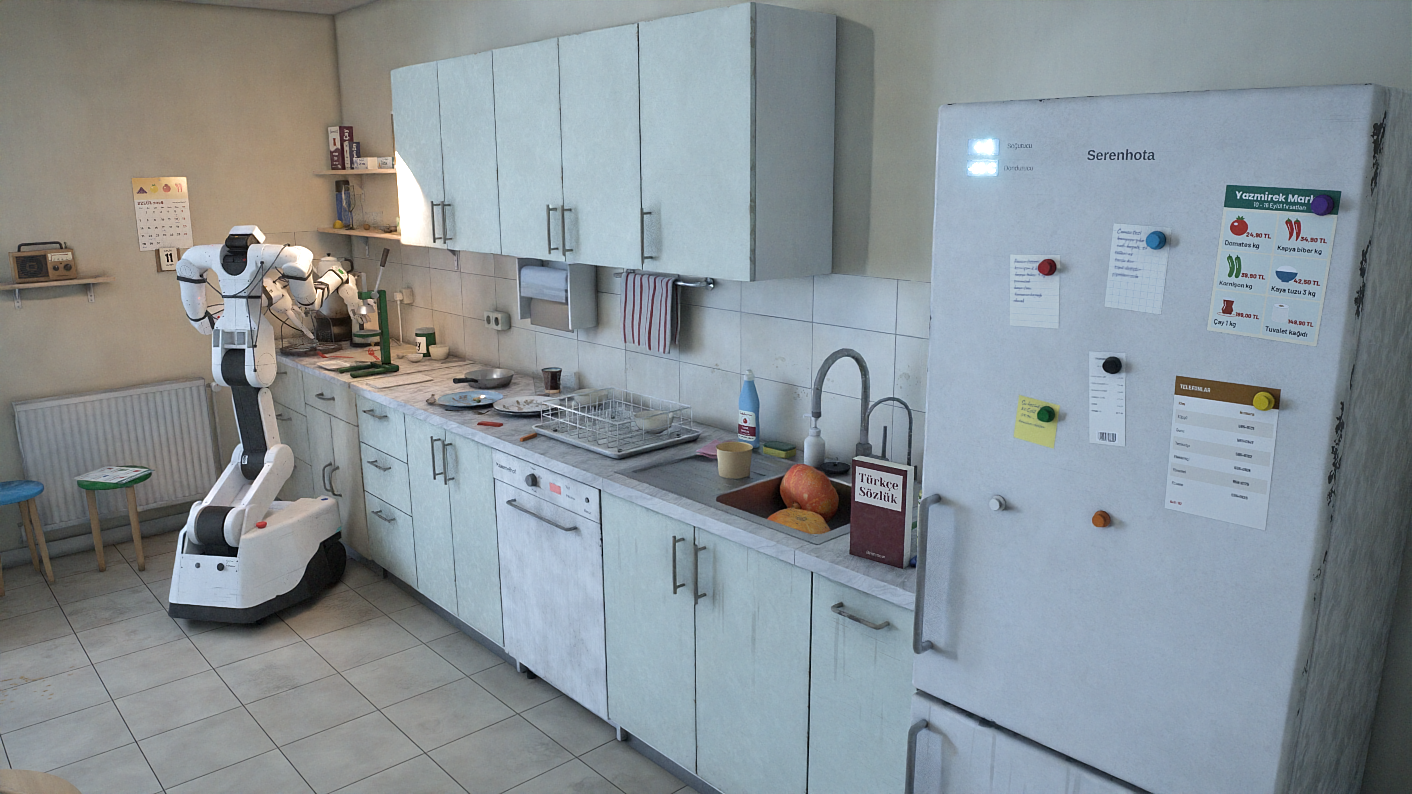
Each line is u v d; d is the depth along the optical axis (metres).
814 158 2.640
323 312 4.891
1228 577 1.435
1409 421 1.625
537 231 3.252
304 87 4.906
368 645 3.635
